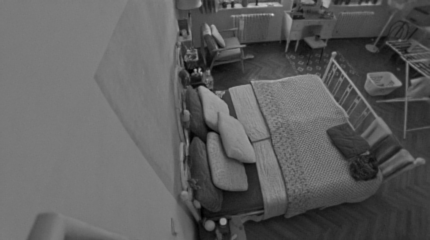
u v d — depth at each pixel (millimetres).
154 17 1199
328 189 1846
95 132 404
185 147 1635
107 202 403
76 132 336
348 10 3945
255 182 1981
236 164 1973
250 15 3720
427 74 2507
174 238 947
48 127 268
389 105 3179
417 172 2418
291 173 1964
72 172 307
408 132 2819
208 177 1691
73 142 323
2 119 204
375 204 2198
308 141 2179
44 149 255
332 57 2609
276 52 4151
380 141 1962
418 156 2562
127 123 594
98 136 414
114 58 544
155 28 1204
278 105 2516
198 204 1426
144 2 962
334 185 1850
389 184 2338
